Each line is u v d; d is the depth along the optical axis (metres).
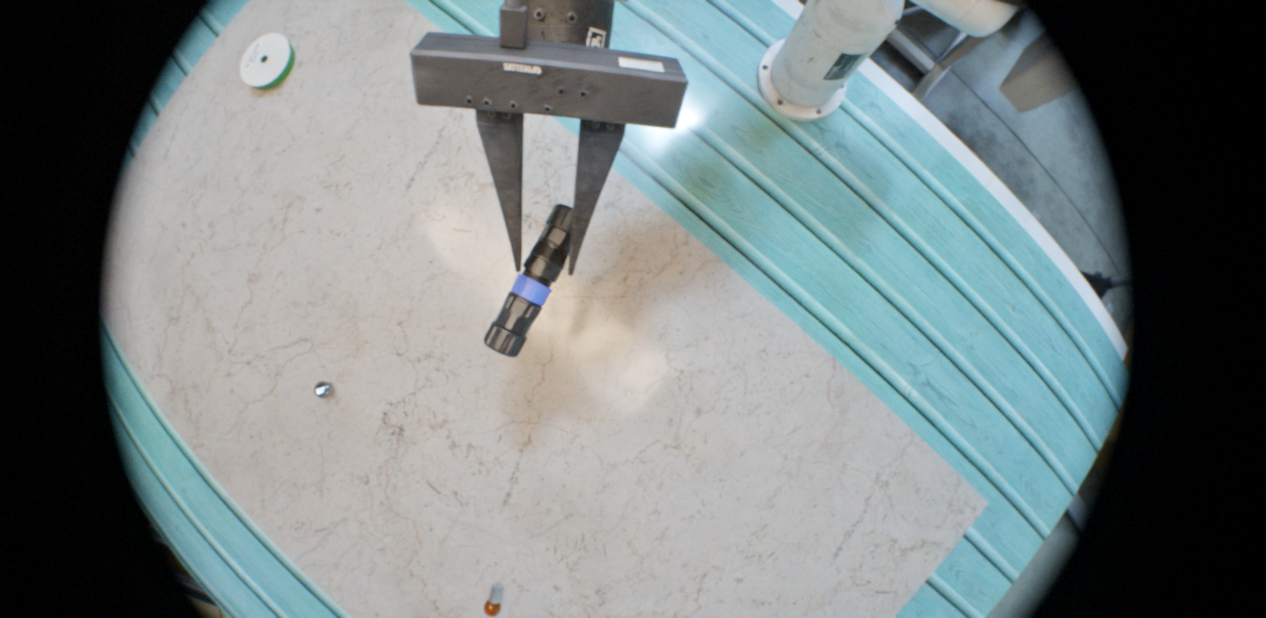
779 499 0.575
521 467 0.577
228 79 0.599
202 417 0.580
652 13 0.600
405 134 0.594
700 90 0.596
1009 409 0.579
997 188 0.593
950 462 0.576
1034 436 0.577
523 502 0.576
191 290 0.587
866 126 0.593
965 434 0.578
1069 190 1.371
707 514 0.574
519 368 0.582
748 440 0.578
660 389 0.580
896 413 0.579
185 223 0.591
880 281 0.586
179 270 0.588
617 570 0.572
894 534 0.572
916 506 0.573
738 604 0.570
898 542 0.571
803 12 0.467
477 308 0.585
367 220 0.589
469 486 0.576
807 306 0.585
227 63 0.600
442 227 0.589
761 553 0.572
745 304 0.584
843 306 0.585
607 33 0.235
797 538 0.573
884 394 0.580
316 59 0.599
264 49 0.580
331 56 0.599
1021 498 0.574
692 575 0.571
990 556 0.571
